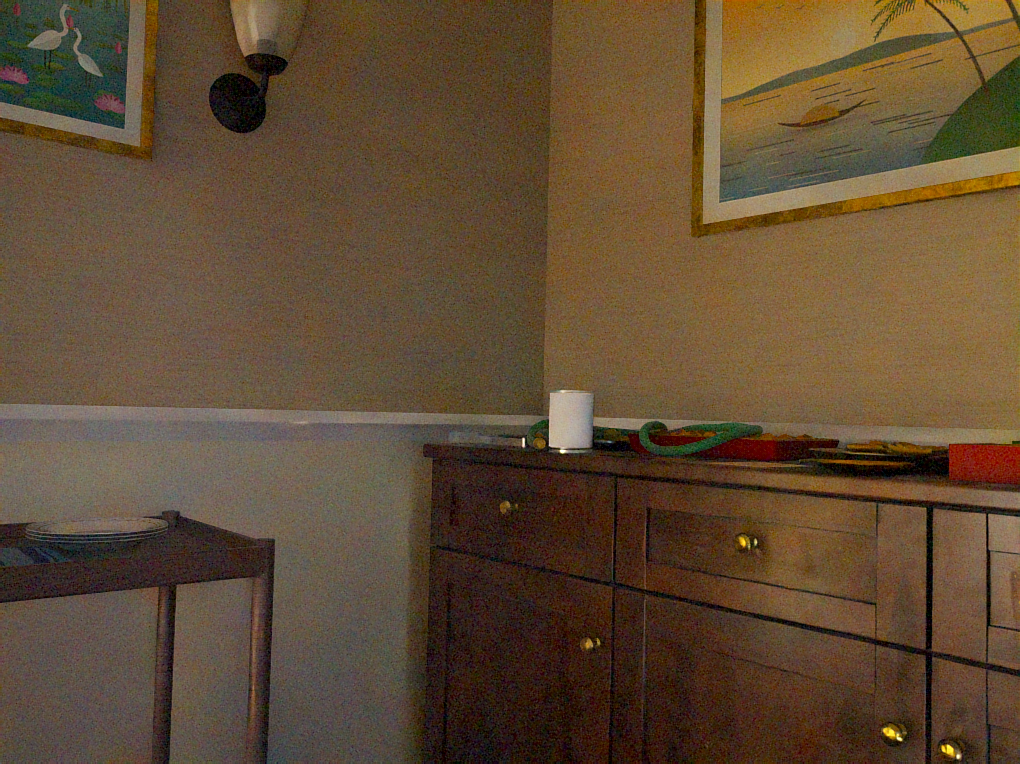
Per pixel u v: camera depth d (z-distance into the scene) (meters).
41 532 1.274
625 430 1.919
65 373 1.531
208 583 1.693
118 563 1.127
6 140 1.476
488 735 1.691
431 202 2.056
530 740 1.605
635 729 1.416
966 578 1.055
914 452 1.322
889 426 1.596
